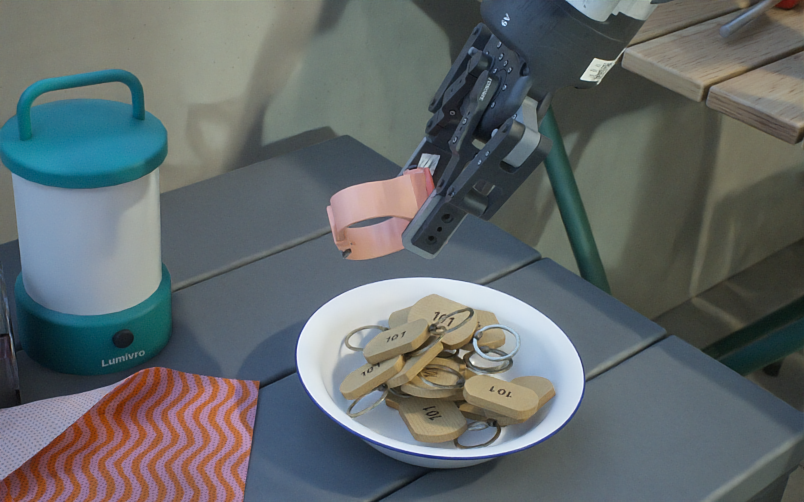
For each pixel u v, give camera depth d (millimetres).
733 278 1966
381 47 1162
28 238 740
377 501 711
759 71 855
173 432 736
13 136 720
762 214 1938
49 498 682
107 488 690
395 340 749
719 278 1943
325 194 997
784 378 1750
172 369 770
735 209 1863
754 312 1887
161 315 790
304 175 1020
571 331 862
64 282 745
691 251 1829
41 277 750
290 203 980
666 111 1584
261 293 869
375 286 816
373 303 809
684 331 1828
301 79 1110
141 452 718
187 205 963
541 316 802
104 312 760
